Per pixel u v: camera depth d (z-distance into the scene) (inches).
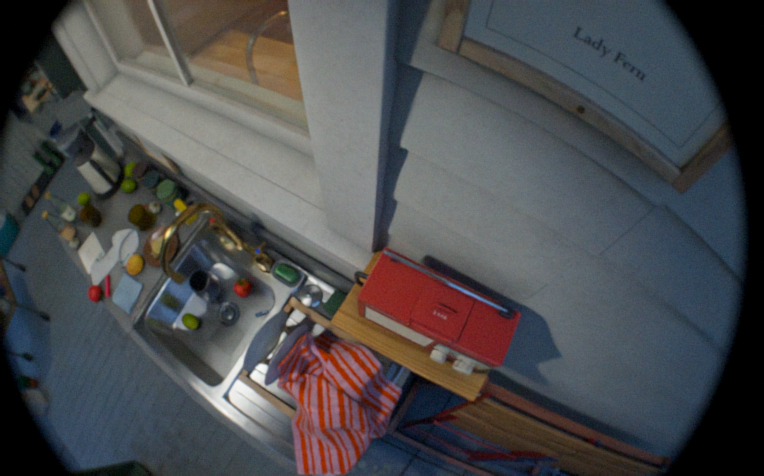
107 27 25.83
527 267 14.97
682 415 16.92
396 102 11.36
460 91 9.59
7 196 74.03
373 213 17.81
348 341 34.08
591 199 9.61
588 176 9.06
